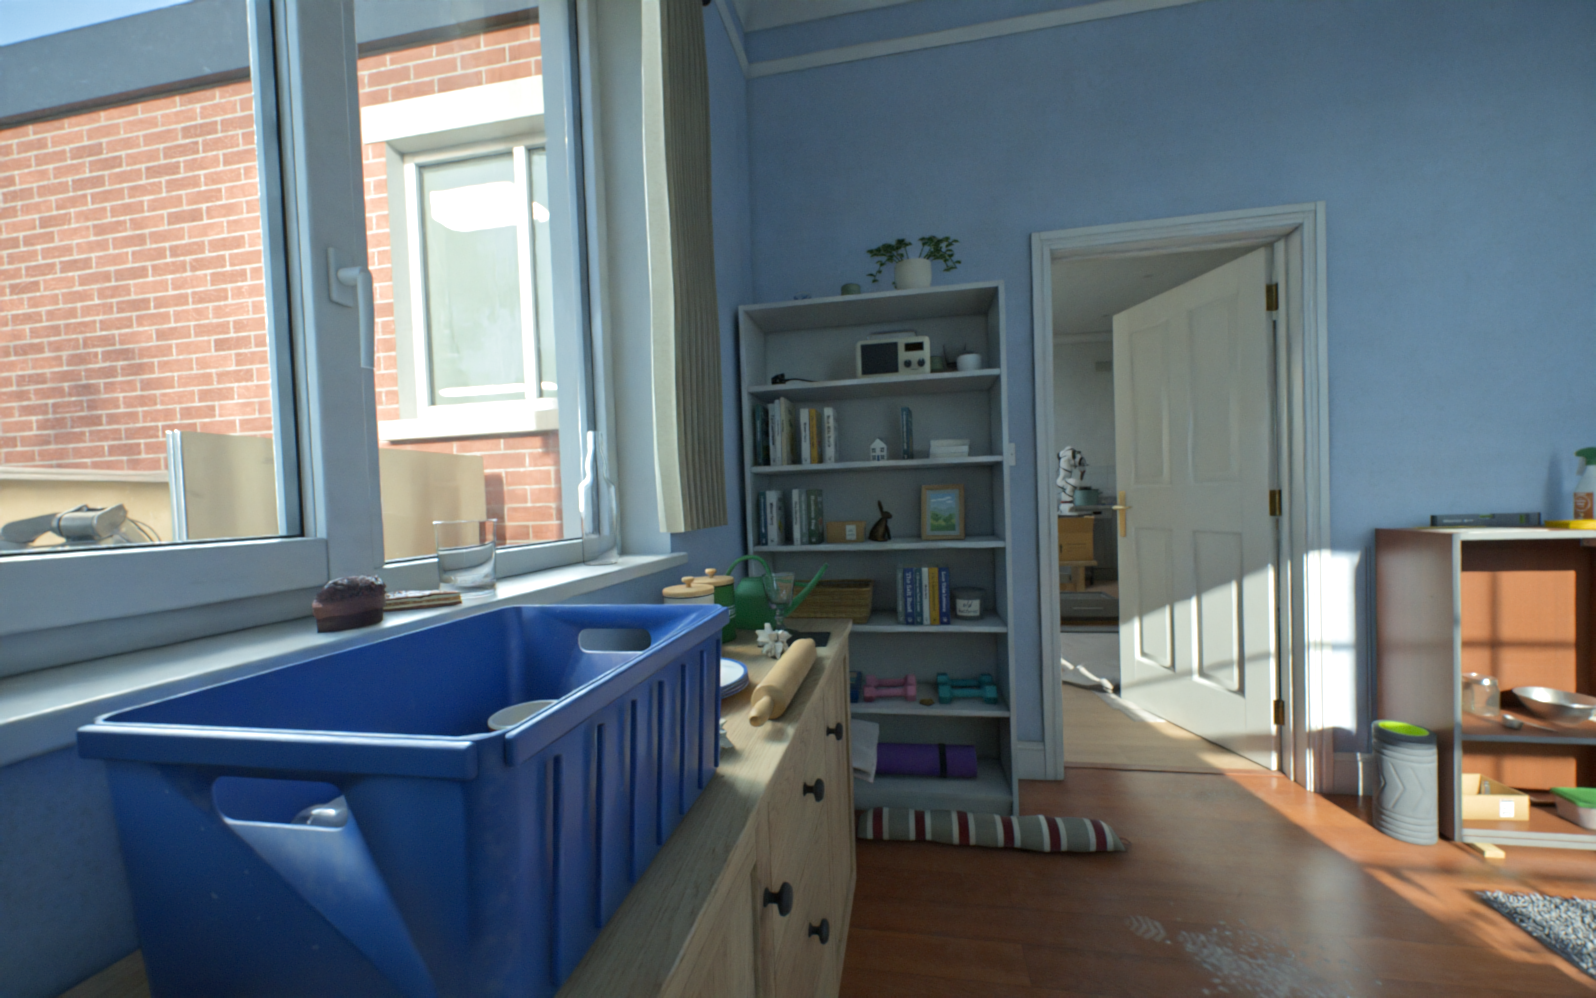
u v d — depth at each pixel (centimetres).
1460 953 132.5
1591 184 185.2
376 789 32.9
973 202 218.5
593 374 144.1
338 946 34.5
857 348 204.9
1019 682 221.0
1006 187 216.2
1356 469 199.2
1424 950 133.7
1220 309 232.9
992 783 200.4
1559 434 188.8
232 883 35.5
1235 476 229.9
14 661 48.6
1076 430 742.4
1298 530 205.3
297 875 34.5
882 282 225.3
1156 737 252.6
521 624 75.1
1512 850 168.1
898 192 223.2
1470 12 189.4
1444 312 193.3
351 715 53.6
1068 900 154.2
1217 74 202.8
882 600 224.9
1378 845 172.6
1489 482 192.5
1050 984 128.2
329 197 74.3
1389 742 175.3
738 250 215.0
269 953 35.5
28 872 40.3
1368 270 196.7
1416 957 131.8
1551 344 188.4
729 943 57.3
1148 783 213.6
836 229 227.8
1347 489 199.8
